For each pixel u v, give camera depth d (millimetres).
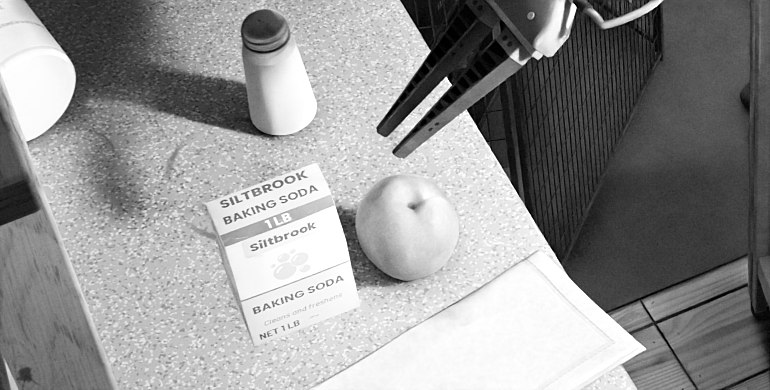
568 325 1513
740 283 2699
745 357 2616
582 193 2723
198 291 1545
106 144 1653
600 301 2675
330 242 1467
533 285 1537
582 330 1509
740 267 2718
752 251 2576
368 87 1692
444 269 1557
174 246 1577
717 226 2760
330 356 1502
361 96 1685
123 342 1513
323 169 1630
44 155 1646
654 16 2934
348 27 1742
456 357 1495
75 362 940
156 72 1709
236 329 1520
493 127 2892
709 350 2624
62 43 1736
